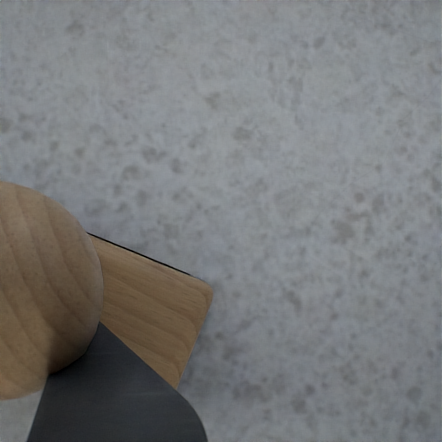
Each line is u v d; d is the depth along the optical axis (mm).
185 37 180
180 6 181
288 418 170
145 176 176
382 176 177
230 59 180
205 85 179
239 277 174
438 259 176
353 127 179
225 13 181
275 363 172
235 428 170
